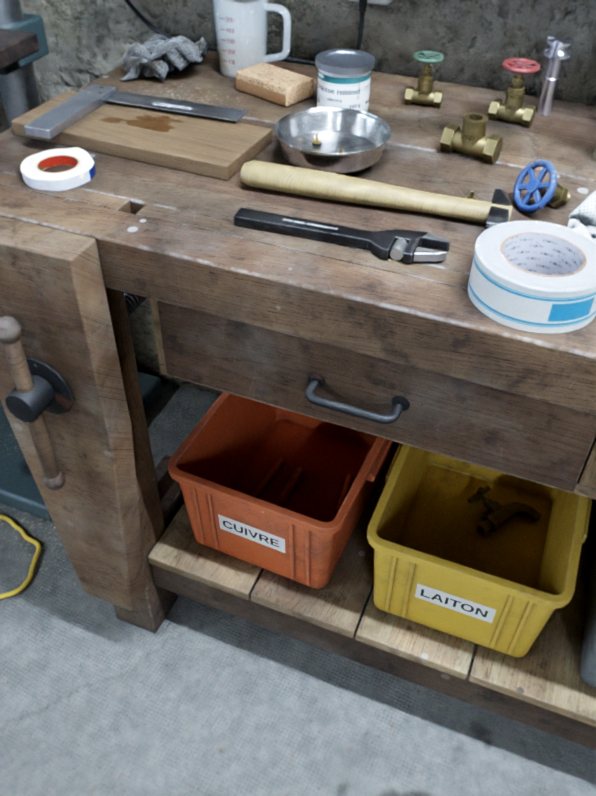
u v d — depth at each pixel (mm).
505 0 1107
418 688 1354
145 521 1247
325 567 1192
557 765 1252
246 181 895
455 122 1074
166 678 1362
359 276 769
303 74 1215
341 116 1003
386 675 1372
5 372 968
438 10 1145
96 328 869
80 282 815
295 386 869
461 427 810
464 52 1170
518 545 1308
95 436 980
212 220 852
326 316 769
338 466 1443
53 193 898
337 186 867
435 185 924
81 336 860
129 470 1061
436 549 1300
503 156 991
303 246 812
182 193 900
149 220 850
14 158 969
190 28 1321
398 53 1210
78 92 1092
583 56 1110
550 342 690
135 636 1424
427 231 839
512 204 890
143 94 1142
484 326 707
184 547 1302
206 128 997
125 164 958
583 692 1111
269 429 1515
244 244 813
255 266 780
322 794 1215
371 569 1273
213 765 1247
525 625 1080
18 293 856
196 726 1297
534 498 1389
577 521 1102
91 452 1009
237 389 911
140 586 1277
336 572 1267
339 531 1173
